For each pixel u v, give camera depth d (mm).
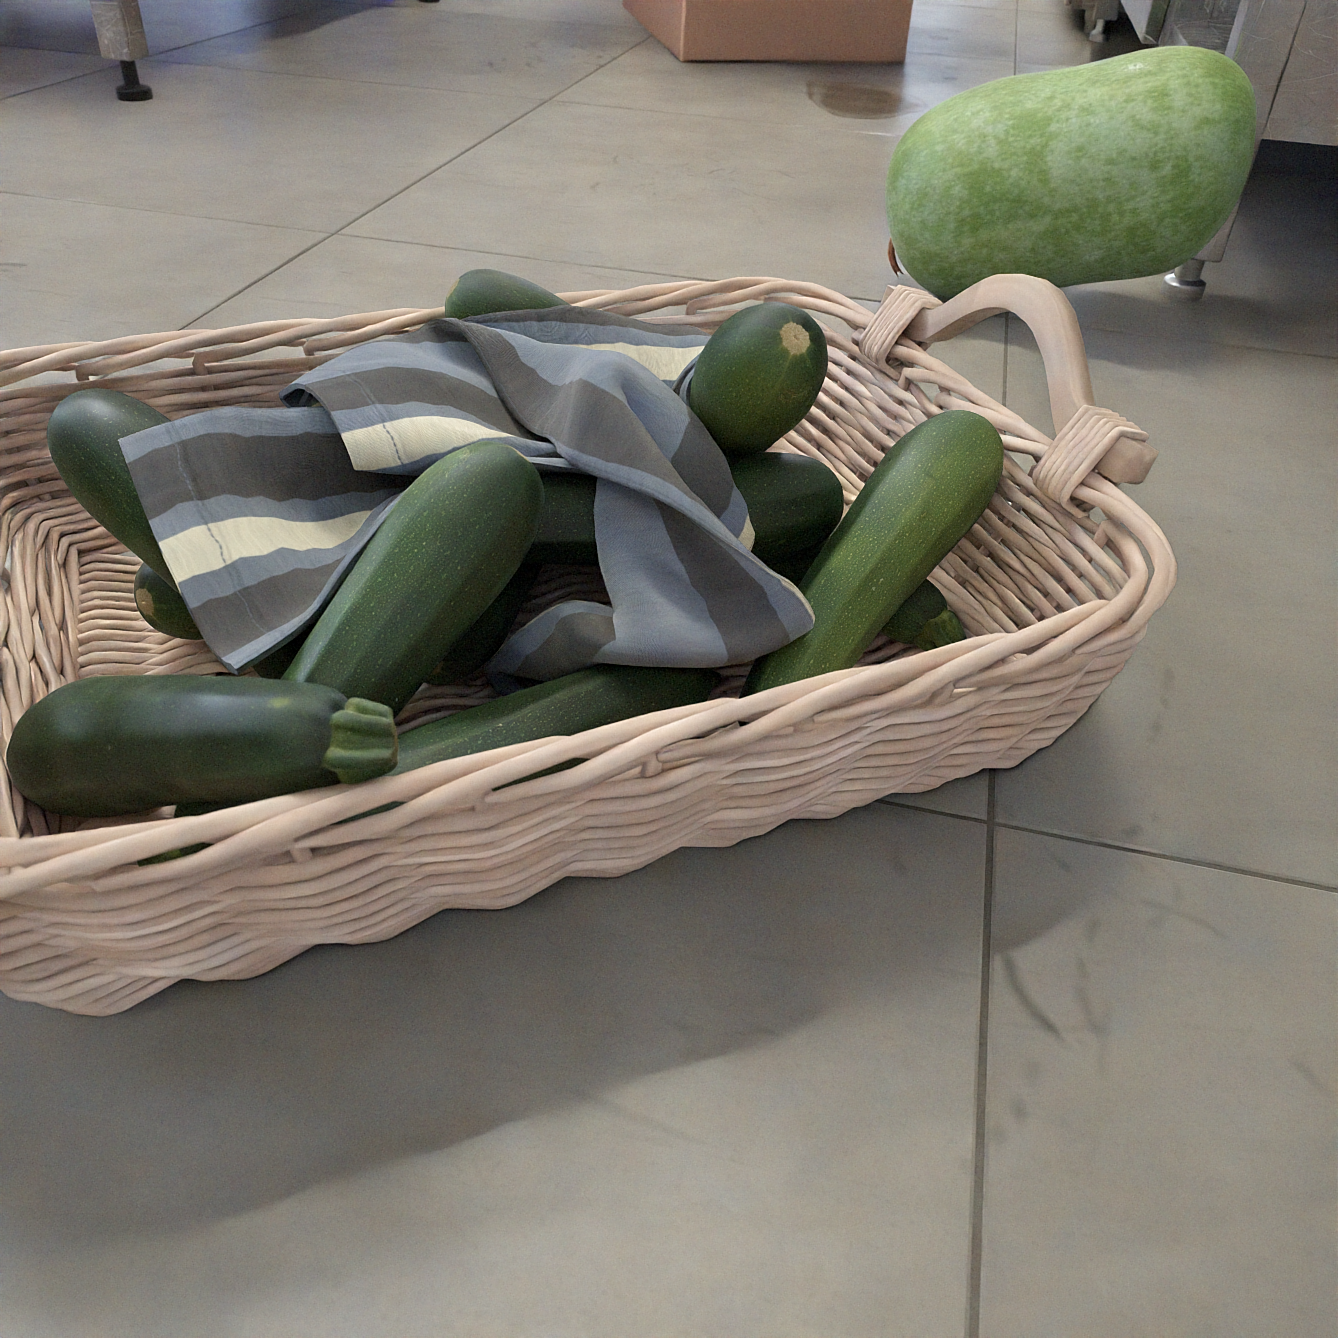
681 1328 313
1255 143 905
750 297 666
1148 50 827
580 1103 365
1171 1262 333
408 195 1142
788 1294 321
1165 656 572
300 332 586
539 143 1326
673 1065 377
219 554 435
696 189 1201
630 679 449
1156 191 816
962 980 409
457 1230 332
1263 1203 348
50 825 417
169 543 430
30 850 299
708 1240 332
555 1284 321
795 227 1111
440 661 428
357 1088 366
